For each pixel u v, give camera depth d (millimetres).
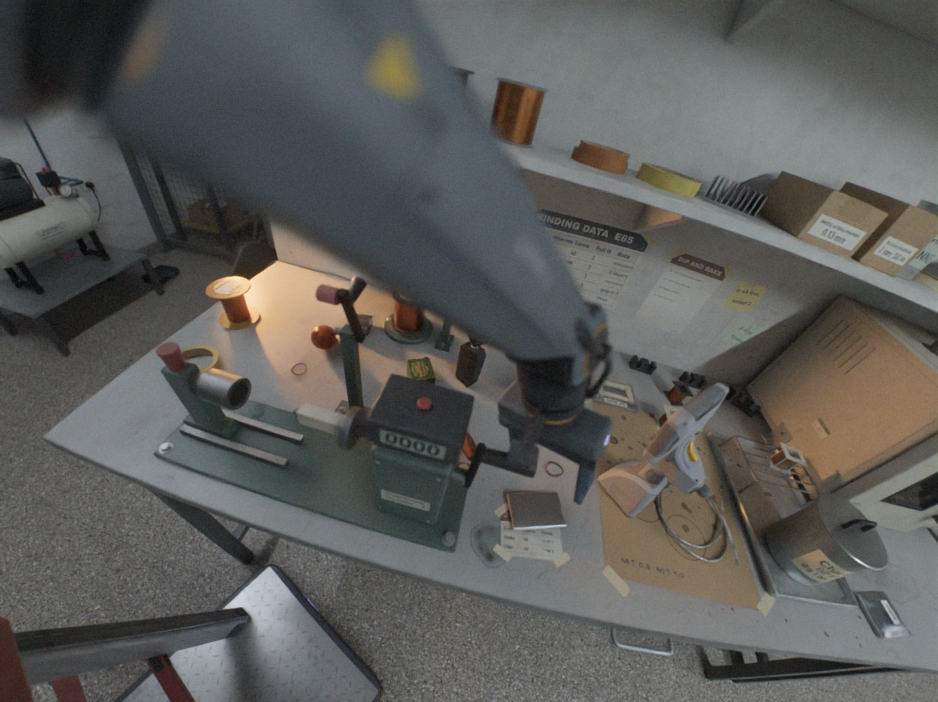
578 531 524
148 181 2122
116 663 476
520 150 496
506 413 380
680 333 859
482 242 107
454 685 952
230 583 1026
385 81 64
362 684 789
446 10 520
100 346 1609
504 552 478
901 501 548
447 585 439
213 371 416
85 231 1550
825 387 671
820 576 476
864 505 566
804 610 476
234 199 79
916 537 623
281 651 803
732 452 718
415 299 130
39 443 1177
